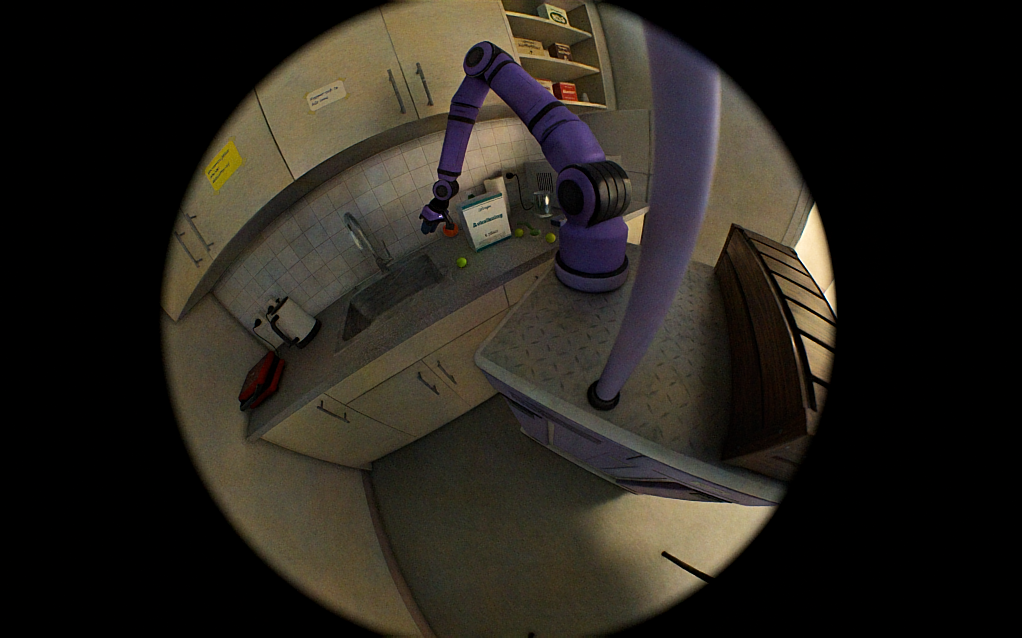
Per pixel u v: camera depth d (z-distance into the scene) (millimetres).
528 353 347
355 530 559
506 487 865
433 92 374
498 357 358
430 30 198
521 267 640
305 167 330
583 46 382
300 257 665
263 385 455
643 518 545
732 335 220
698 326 277
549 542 604
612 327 337
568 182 295
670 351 269
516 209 1080
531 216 937
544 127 268
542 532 651
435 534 708
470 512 791
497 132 787
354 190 656
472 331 753
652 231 83
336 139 335
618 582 337
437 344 700
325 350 594
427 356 708
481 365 359
